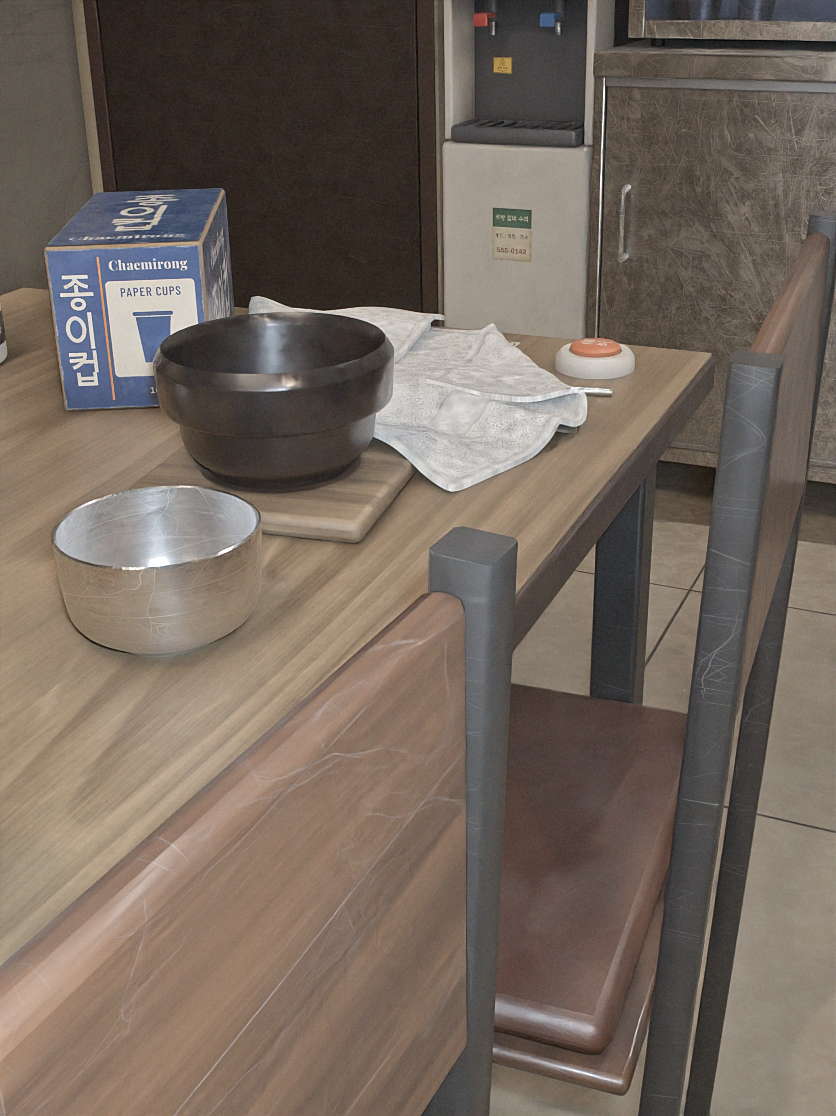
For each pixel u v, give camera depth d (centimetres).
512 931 83.9
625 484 86.4
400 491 81.8
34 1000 25.4
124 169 338.9
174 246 93.0
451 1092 49.8
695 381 102.3
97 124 336.8
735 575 61.5
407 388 94.3
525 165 252.5
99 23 325.8
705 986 115.8
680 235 232.3
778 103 217.0
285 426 74.8
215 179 328.9
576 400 92.2
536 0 253.2
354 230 318.4
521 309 264.4
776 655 100.8
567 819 94.4
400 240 314.4
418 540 75.6
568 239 254.7
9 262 321.9
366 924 38.1
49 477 85.8
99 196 110.5
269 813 31.9
